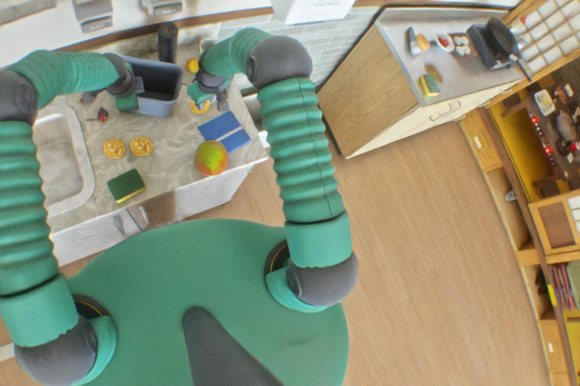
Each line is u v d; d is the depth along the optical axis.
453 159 2.546
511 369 2.298
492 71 1.650
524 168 2.431
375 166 2.246
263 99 0.443
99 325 0.418
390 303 2.039
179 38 1.020
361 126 1.812
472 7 1.692
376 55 1.515
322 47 1.553
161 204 1.146
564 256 2.119
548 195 2.436
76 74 0.445
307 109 0.432
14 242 0.299
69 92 0.456
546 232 2.237
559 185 2.616
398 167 2.316
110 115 0.934
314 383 0.560
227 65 0.560
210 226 0.570
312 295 0.458
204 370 0.188
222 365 0.178
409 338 2.028
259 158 1.071
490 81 1.613
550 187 2.478
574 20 1.530
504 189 2.658
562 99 2.394
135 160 0.931
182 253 0.539
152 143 0.961
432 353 2.064
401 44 1.411
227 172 1.042
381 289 2.040
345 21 1.393
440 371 2.054
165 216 1.386
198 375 0.193
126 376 0.460
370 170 2.223
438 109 1.695
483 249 2.445
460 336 2.177
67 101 0.895
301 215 0.441
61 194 0.952
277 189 1.957
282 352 0.555
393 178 2.276
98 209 0.866
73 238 1.024
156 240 0.531
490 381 2.192
